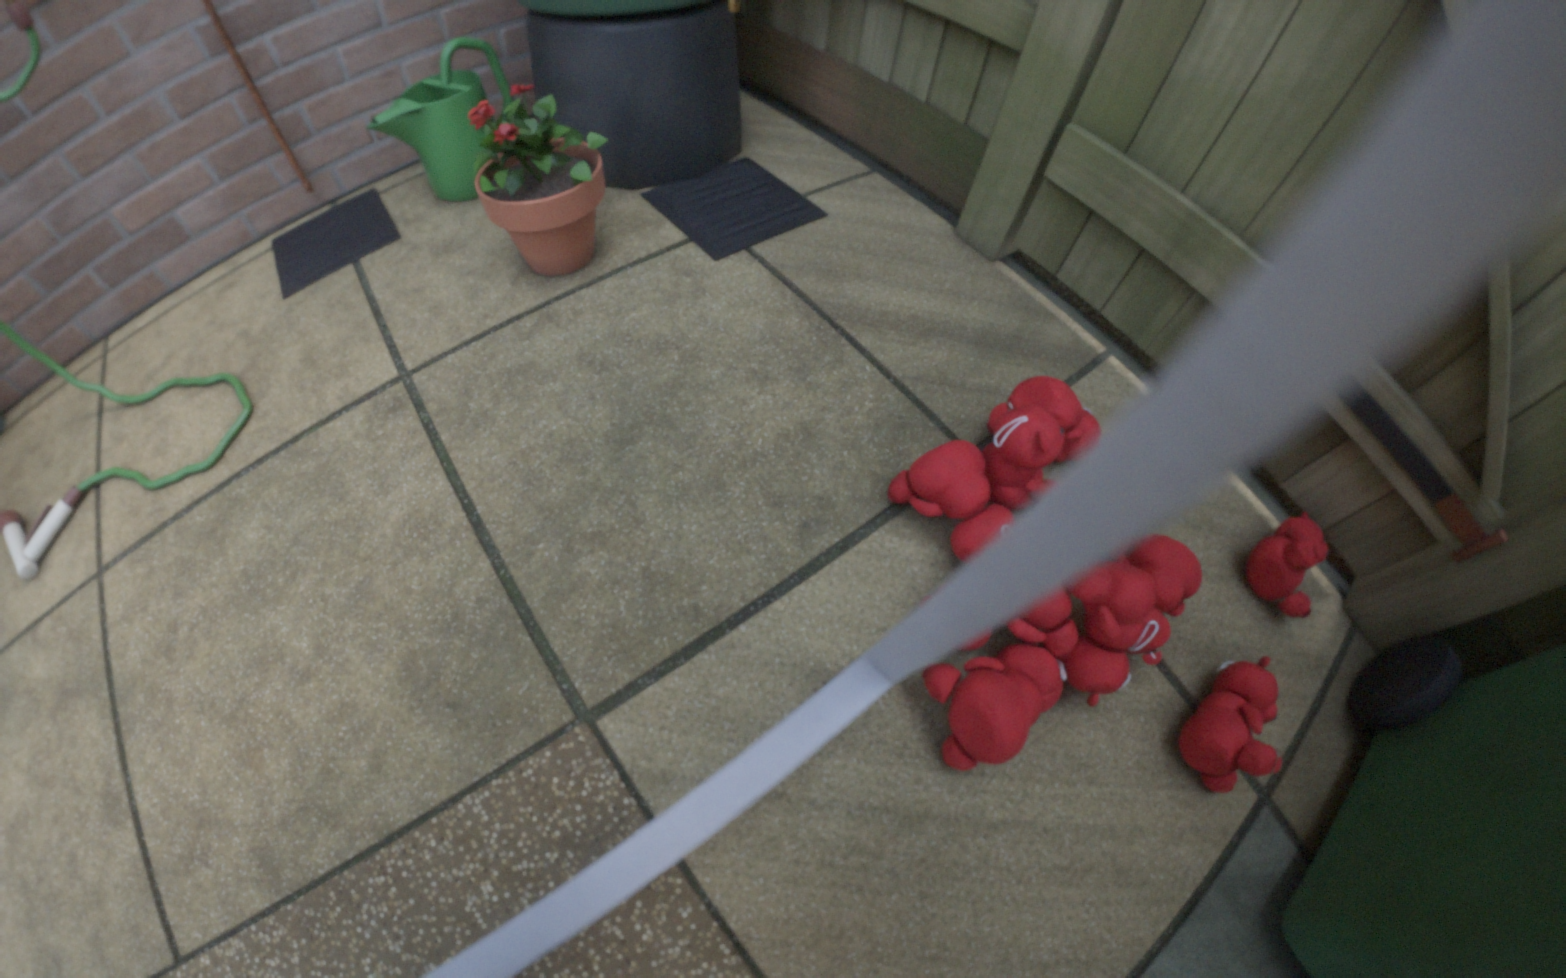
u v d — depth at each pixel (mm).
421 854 509
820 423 753
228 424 754
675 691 595
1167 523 692
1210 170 540
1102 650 535
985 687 493
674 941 482
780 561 663
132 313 888
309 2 703
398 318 848
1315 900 398
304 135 886
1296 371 88
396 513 686
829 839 528
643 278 882
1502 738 312
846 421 756
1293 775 531
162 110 672
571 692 597
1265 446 102
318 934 462
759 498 701
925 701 591
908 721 581
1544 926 163
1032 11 609
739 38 1165
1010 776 552
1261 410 99
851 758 564
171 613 614
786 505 697
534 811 535
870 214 974
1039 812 534
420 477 711
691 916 493
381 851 507
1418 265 58
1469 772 328
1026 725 483
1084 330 855
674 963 472
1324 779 524
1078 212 738
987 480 653
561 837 524
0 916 399
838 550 676
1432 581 487
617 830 529
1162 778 543
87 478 686
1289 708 571
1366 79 331
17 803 473
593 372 790
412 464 720
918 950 477
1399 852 346
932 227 963
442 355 814
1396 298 64
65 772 503
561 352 808
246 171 863
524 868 509
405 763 551
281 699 574
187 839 490
